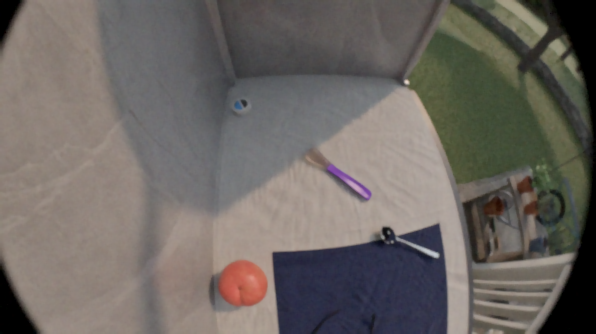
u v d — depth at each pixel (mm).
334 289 274
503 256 621
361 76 527
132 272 107
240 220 335
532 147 1351
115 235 101
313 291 274
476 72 2050
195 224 256
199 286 223
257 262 300
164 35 172
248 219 337
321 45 428
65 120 63
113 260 91
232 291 215
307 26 376
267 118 445
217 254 303
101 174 97
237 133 425
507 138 1401
